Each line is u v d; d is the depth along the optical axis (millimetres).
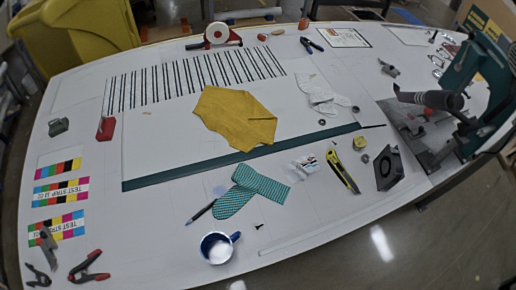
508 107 533
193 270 564
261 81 982
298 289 1267
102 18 1159
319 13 3314
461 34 1798
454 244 1407
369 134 858
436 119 946
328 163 769
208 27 1006
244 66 1034
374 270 1332
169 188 691
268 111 874
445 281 1244
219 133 814
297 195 705
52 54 1155
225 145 791
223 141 799
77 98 889
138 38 1584
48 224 570
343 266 1351
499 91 562
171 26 2612
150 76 974
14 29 787
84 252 548
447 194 1663
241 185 672
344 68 1086
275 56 1096
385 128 883
